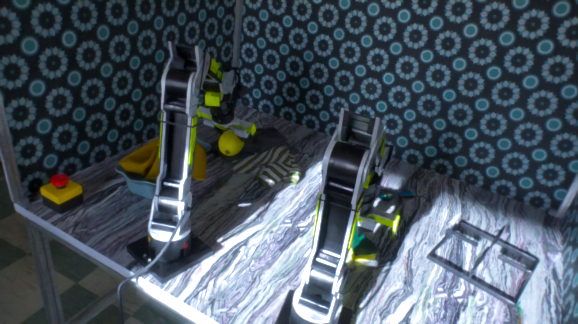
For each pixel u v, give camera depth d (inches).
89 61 45.26
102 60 46.64
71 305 67.27
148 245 39.29
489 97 52.41
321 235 30.83
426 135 58.14
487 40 50.11
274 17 62.39
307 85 64.09
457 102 54.48
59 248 77.40
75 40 43.00
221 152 55.63
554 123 50.06
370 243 42.76
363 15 56.01
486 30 49.76
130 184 45.75
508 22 48.38
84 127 47.60
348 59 59.36
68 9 41.24
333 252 31.79
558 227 51.37
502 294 40.35
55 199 41.58
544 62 48.18
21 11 37.52
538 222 51.78
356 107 61.58
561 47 46.87
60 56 42.19
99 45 45.65
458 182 57.83
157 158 47.91
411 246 44.84
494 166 55.32
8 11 36.60
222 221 44.54
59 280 71.19
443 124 56.43
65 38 41.99
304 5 59.43
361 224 39.38
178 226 35.47
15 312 64.96
